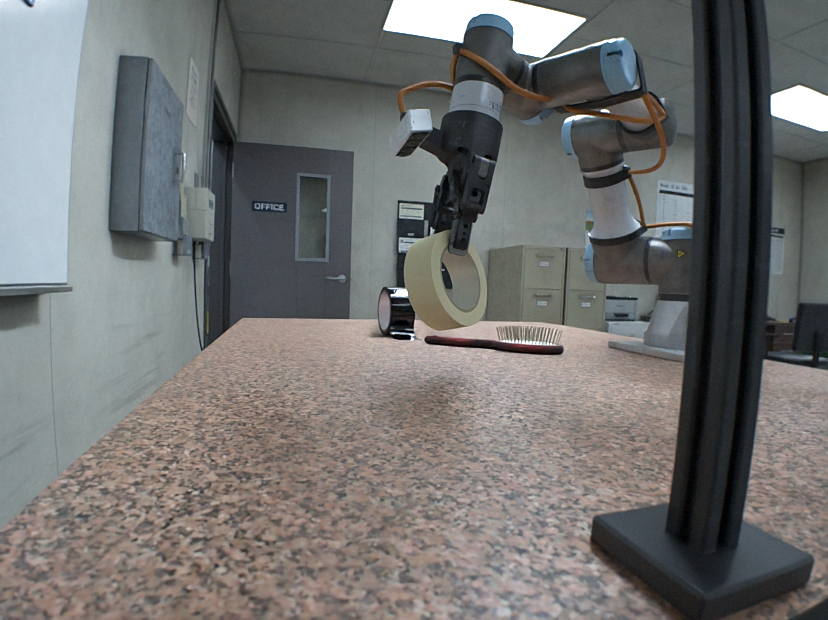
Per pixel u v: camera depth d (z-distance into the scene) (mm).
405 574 161
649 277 799
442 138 535
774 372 609
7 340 757
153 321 1659
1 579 131
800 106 3590
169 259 1852
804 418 372
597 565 168
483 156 522
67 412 992
